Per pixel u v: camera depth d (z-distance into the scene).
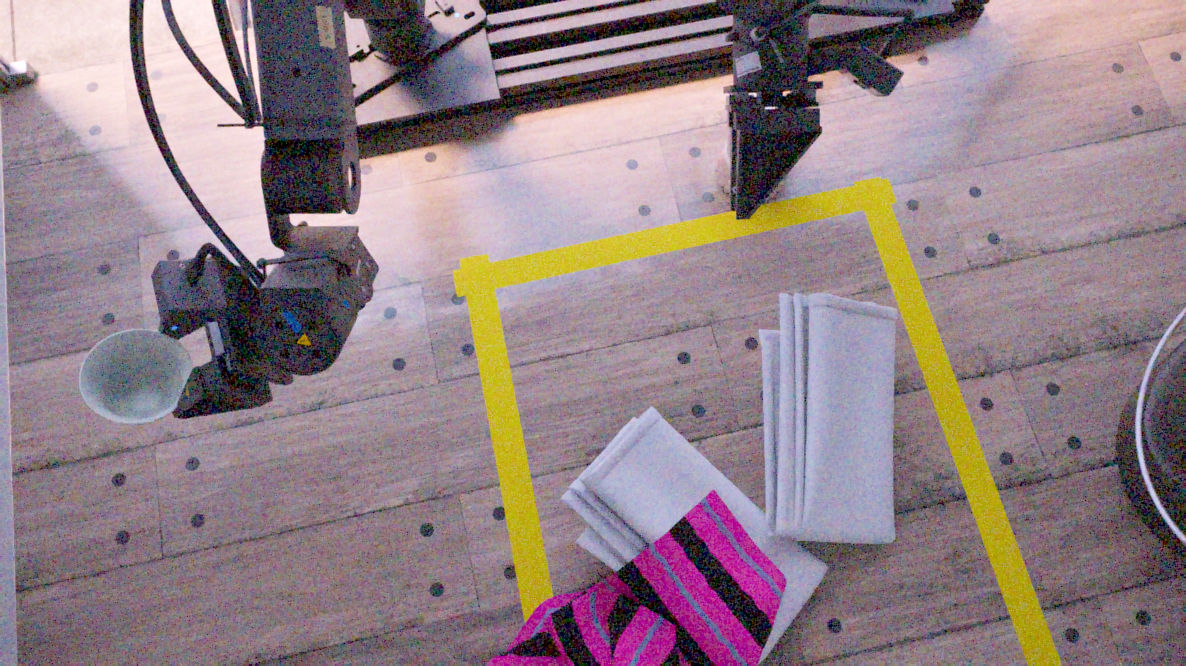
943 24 1.139
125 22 2.099
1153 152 1.085
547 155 1.079
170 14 0.705
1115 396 0.992
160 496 0.953
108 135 1.085
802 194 1.065
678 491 0.900
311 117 0.692
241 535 0.942
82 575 0.928
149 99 0.694
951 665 0.906
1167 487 0.869
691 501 0.900
